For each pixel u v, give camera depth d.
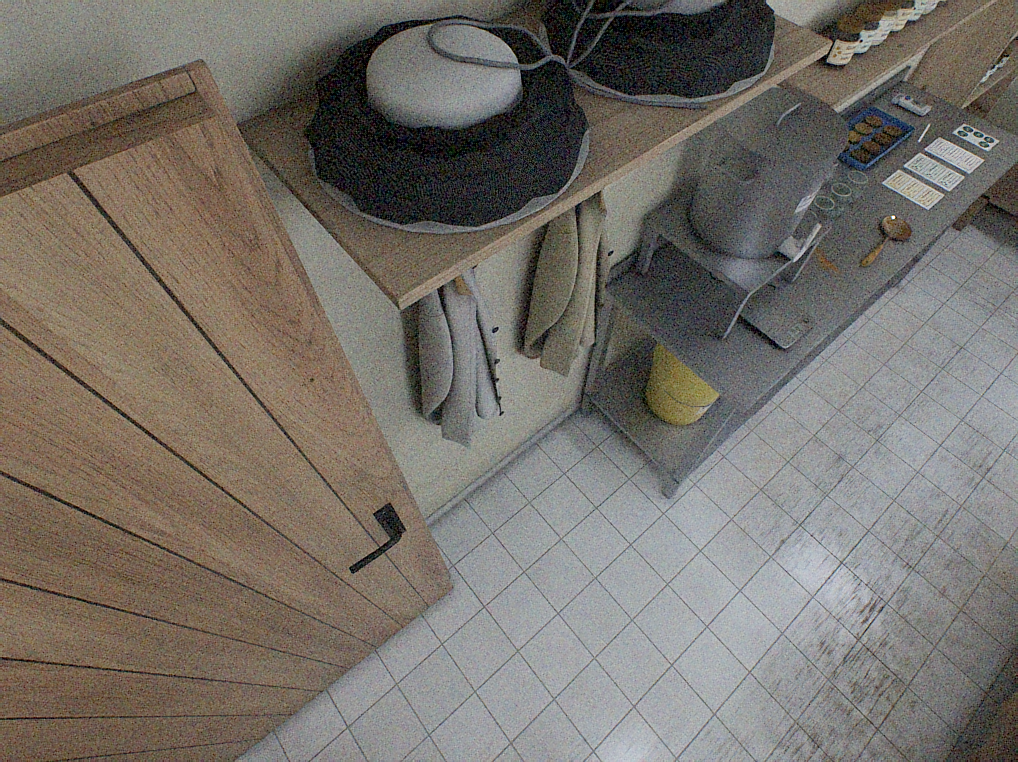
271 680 1.503
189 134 0.439
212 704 1.343
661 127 0.727
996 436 2.519
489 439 2.086
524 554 2.212
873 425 2.539
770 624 2.088
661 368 2.108
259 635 1.233
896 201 2.045
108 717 1.041
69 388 0.524
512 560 2.199
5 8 0.514
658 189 1.633
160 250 0.488
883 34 1.563
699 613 2.105
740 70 0.788
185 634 1.009
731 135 1.335
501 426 2.078
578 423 2.523
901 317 2.874
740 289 1.514
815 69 1.527
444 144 0.610
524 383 1.946
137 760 1.284
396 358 1.319
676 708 1.940
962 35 2.327
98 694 0.958
